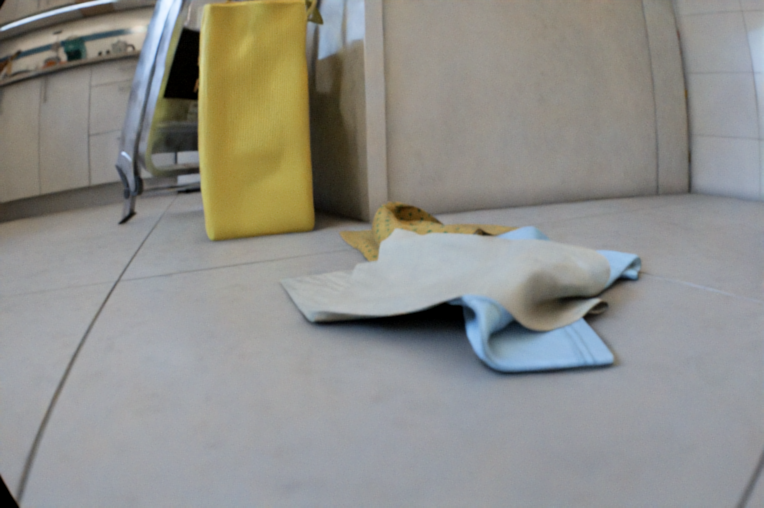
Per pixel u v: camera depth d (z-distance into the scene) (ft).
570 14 2.914
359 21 2.137
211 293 1.064
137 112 2.486
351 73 2.301
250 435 0.466
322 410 0.534
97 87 6.107
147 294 1.044
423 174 2.435
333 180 2.731
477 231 1.292
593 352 0.612
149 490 0.330
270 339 0.772
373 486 0.385
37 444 0.336
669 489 0.300
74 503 0.265
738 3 3.027
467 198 2.614
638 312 0.799
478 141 2.597
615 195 3.462
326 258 1.454
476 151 2.600
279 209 1.977
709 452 0.330
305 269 1.309
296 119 1.935
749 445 0.308
